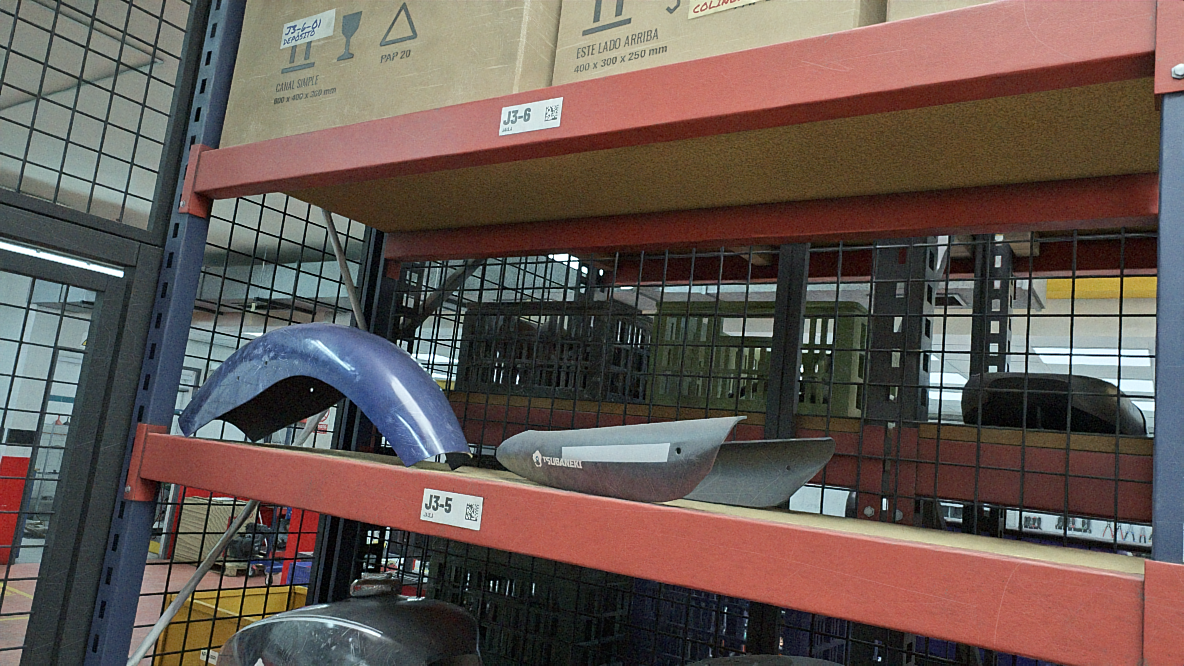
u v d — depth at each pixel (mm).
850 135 991
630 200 1329
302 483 1106
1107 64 676
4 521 9333
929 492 1153
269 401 1395
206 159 1383
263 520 11977
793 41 827
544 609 1693
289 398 1379
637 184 1249
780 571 738
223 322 8824
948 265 1173
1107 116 873
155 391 1343
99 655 1287
